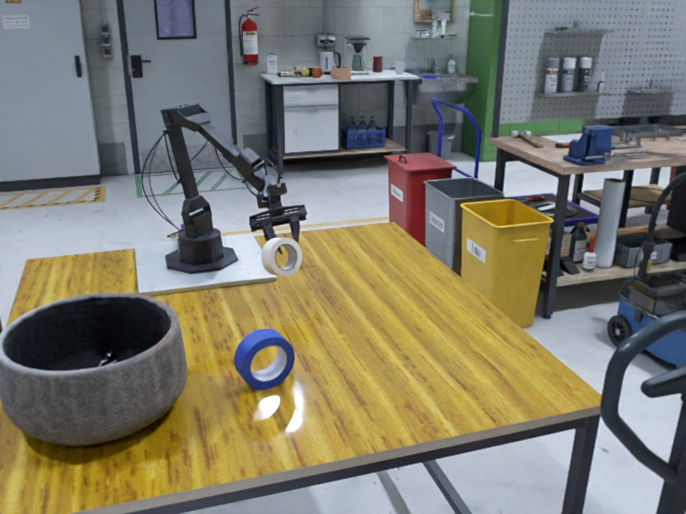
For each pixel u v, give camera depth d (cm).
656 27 399.2
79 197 572.3
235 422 127.4
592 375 312.0
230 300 177.2
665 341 307.1
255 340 133.9
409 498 235.9
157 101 626.7
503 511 230.0
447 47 694.0
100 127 618.2
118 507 107.0
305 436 123.6
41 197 572.2
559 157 346.9
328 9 643.5
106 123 618.6
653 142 384.3
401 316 169.2
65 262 200.9
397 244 216.8
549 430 132.6
